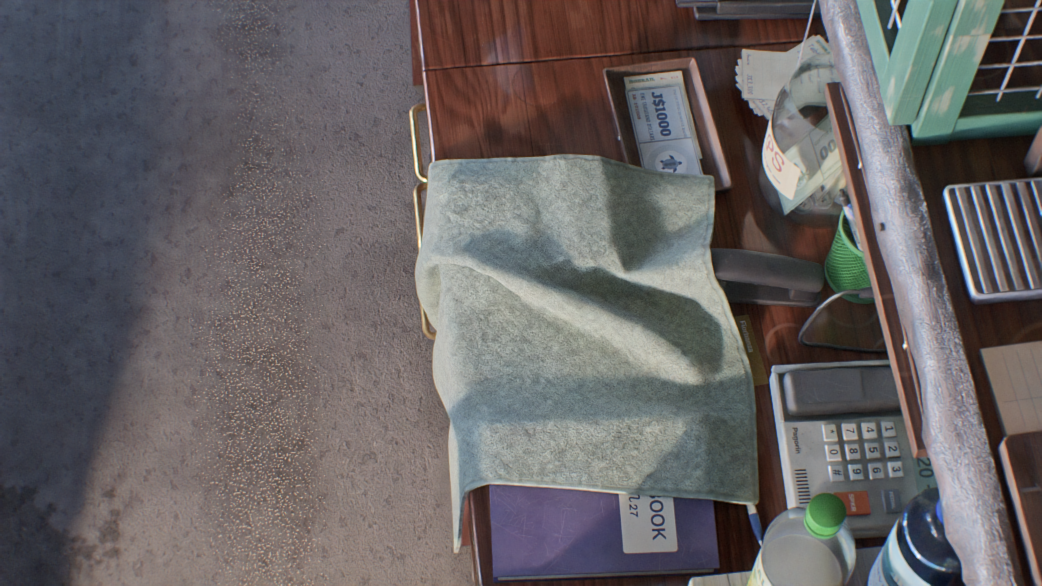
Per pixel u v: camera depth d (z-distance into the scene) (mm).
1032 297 1271
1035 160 1311
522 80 2088
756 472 1837
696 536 1791
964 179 1327
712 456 1832
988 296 1262
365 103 3170
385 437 2846
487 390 1879
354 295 2974
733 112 2075
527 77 2091
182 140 3118
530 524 1792
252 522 2766
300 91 3179
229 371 2895
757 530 1806
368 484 2804
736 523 1818
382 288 2982
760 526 1809
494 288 1928
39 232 3015
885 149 1329
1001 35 1397
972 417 1220
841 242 1982
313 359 2911
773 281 1906
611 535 1789
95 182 3069
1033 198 1317
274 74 3196
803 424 1839
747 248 1983
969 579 1182
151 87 3173
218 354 2910
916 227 1295
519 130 2052
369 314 2957
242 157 3104
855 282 1962
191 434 2837
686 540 1789
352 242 3025
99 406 2856
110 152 3101
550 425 1843
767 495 1835
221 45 3225
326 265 3001
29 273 2974
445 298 1937
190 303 2956
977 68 1261
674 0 2156
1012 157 1339
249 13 3263
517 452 1826
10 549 2728
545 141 2046
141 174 3080
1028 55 1388
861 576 1654
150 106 3152
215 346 2917
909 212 1301
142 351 2908
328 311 2957
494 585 1776
